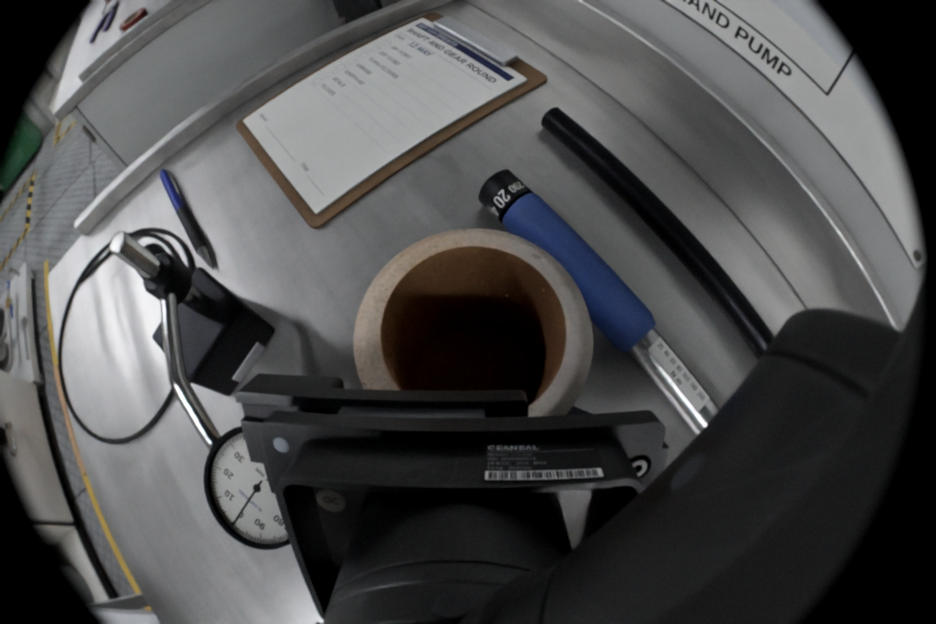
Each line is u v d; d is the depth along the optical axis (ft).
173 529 0.744
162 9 1.427
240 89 1.112
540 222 0.849
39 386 3.754
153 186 1.084
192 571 0.709
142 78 1.702
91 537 3.143
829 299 0.761
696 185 0.990
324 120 1.082
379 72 1.142
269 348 0.889
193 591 0.690
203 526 0.751
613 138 1.045
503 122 1.071
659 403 0.812
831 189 0.651
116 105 1.694
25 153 5.326
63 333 0.930
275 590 0.704
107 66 1.437
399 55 1.167
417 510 0.273
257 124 1.101
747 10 0.550
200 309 0.726
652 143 1.039
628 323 0.774
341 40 1.200
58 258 4.546
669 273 0.908
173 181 1.047
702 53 0.766
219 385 0.791
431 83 1.110
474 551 0.228
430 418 0.356
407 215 0.983
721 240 0.933
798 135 0.663
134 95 1.747
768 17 0.516
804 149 0.669
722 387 0.812
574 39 1.047
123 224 1.045
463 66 1.133
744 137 0.775
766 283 0.888
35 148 5.527
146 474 0.790
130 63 1.557
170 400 0.848
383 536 0.257
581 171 1.009
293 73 1.203
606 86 1.083
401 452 0.325
